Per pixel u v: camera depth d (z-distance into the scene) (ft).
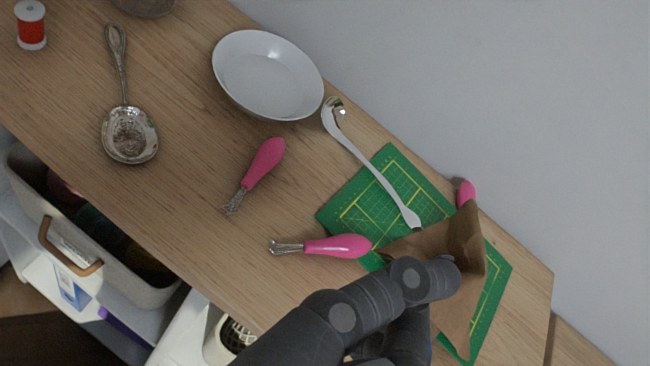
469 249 1.458
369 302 0.591
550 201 1.812
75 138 1.202
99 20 1.455
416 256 1.484
